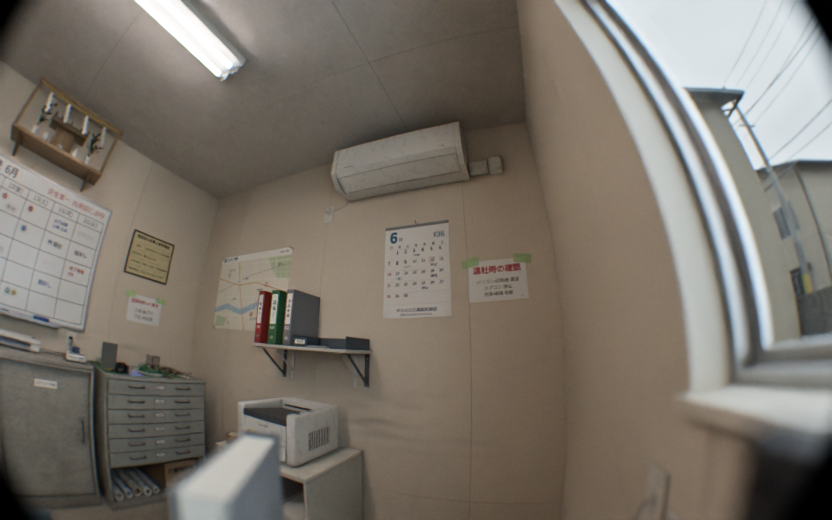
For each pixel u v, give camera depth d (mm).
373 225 1790
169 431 1300
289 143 1865
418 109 1614
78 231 1233
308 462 1117
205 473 215
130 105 1262
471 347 1374
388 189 1771
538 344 1269
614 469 465
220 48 1045
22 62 567
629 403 445
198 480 196
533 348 1271
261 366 1759
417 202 1734
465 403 1294
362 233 1799
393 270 1643
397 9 1015
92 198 1344
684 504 191
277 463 360
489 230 1529
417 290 1558
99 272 1386
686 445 229
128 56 943
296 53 1200
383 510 1219
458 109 1604
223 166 2046
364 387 1486
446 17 1049
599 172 569
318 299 1724
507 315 1363
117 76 1029
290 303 1506
